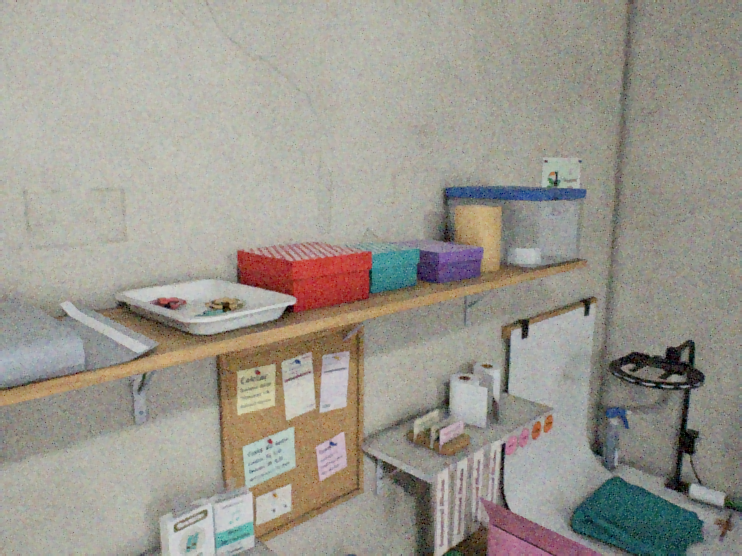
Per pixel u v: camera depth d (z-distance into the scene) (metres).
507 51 1.558
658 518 1.821
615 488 1.917
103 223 0.897
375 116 1.260
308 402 1.226
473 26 1.447
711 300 1.954
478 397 1.421
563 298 1.962
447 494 1.252
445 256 1.119
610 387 2.248
